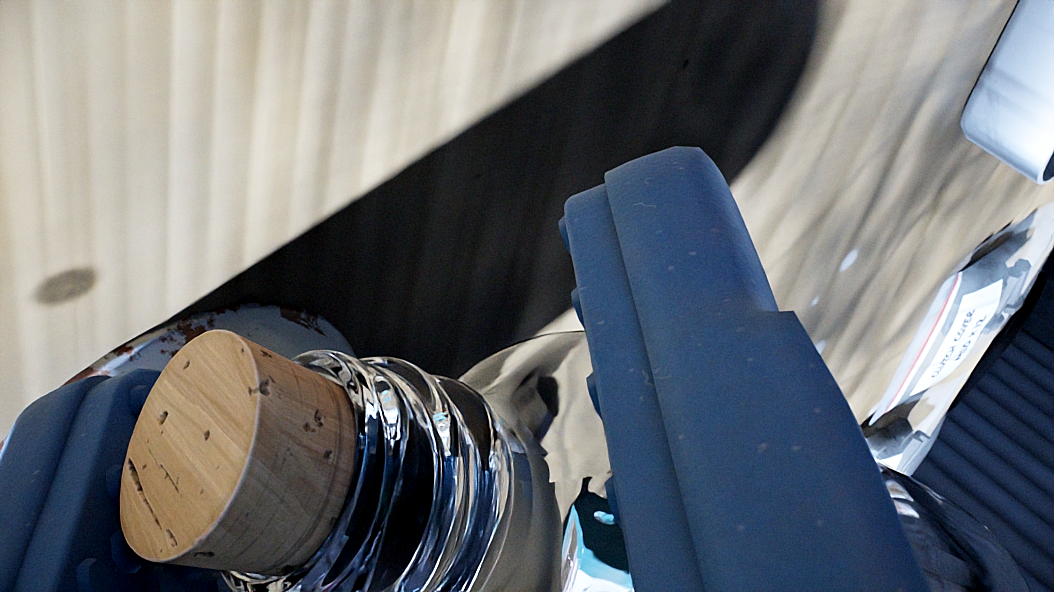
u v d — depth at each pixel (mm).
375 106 226
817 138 379
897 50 380
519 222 287
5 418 210
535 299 317
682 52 290
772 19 311
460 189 262
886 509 50
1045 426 2563
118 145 189
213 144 203
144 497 75
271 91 205
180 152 199
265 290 237
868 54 366
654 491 56
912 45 386
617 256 72
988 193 559
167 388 78
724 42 301
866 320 551
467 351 309
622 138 296
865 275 506
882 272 520
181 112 194
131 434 84
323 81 212
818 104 364
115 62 179
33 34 167
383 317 272
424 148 244
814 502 51
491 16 233
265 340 230
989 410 2563
